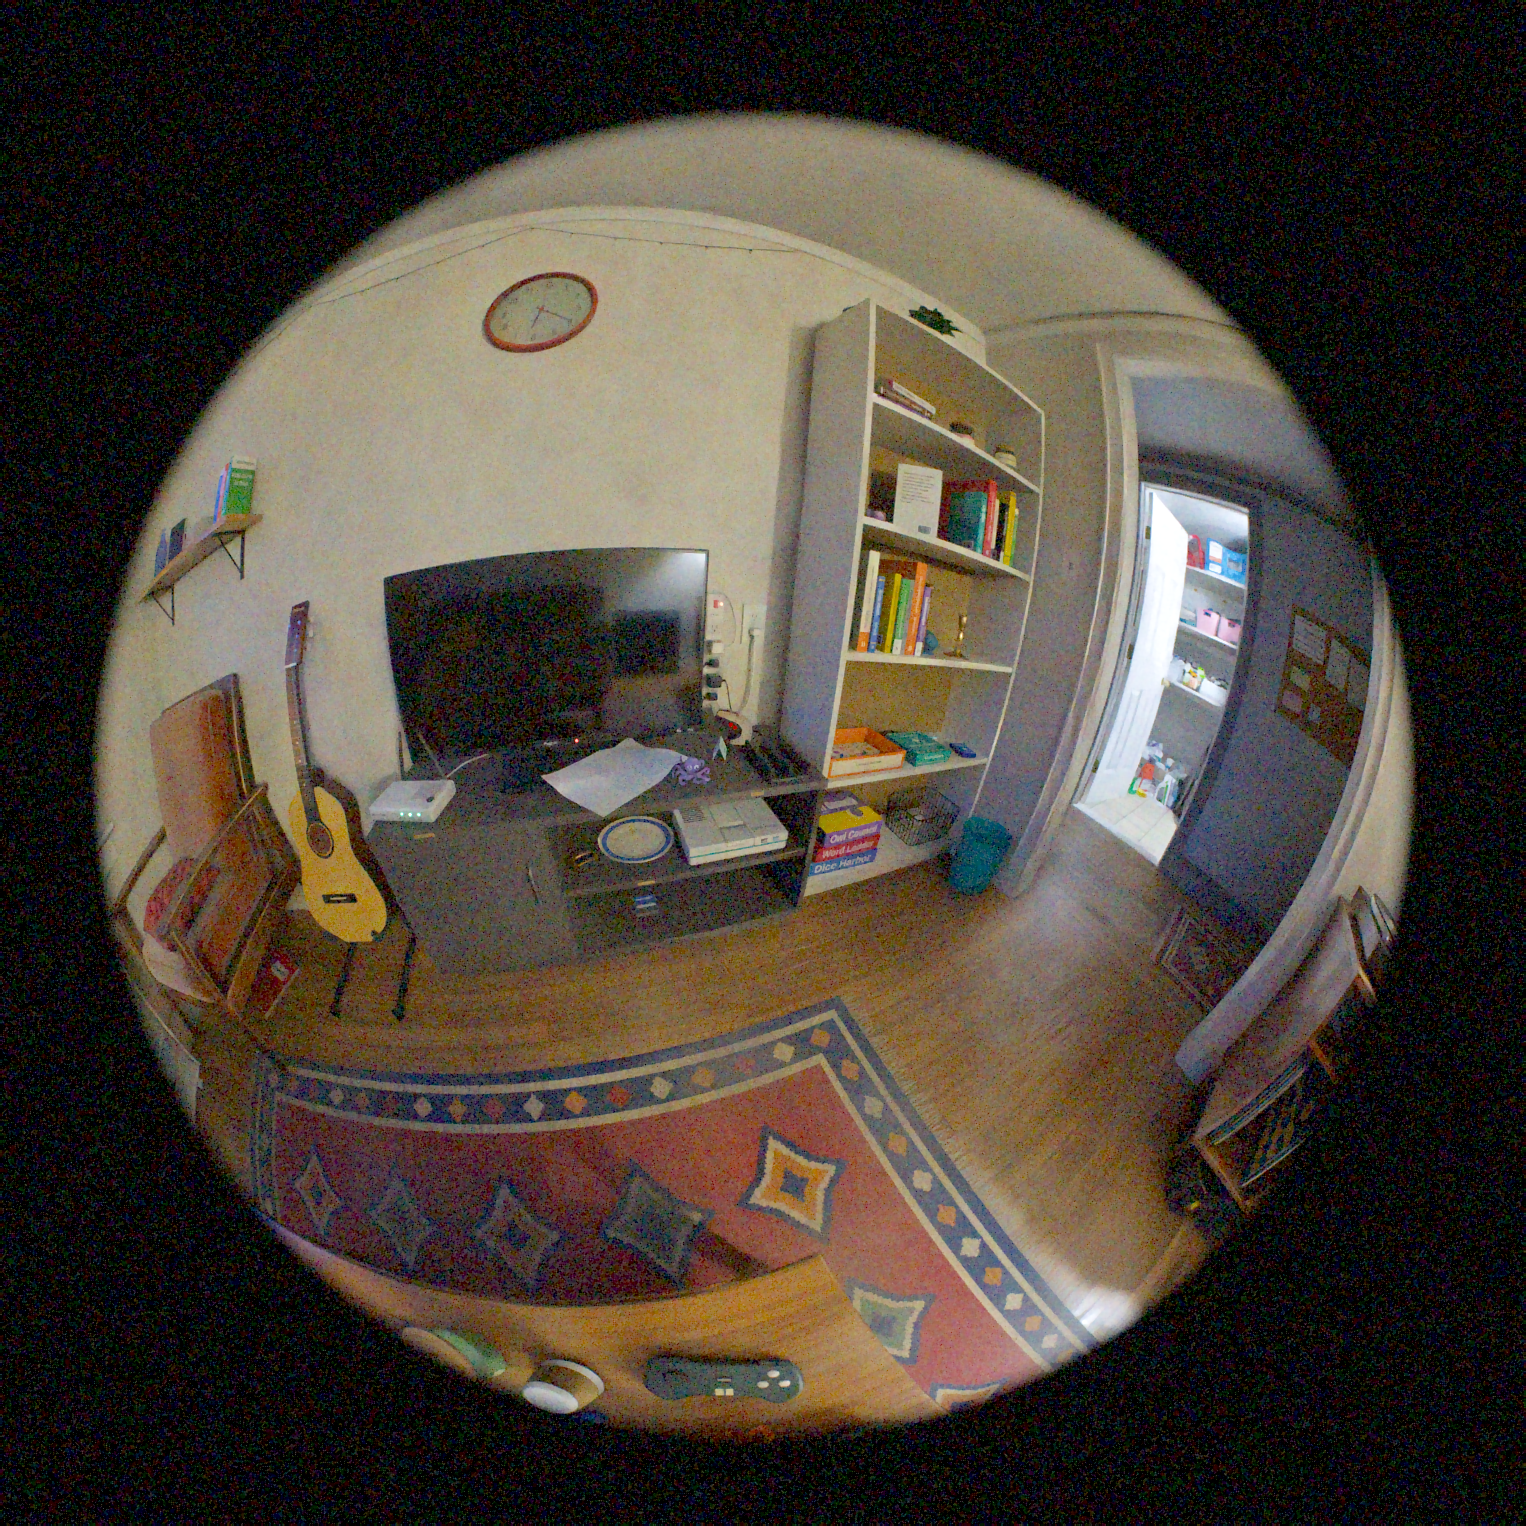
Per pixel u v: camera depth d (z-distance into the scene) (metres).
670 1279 0.322
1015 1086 0.691
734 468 0.881
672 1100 0.697
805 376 0.786
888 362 0.775
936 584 1.241
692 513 0.907
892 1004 0.962
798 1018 0.919
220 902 0.336
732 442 0.841
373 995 0.700
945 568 1.223
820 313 0.667
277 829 0.701
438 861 0.675
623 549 0.729
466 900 0.739
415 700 0.676
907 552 1.143
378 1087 0.483
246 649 0.459
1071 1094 0.623
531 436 0.651
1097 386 0.533
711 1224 0.448
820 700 1.037
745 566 1.028
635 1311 0.131
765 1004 0.958
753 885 1.241
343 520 0.510
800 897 1.144
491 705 0.761
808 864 1.088
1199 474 0.729
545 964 0.957
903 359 0.735
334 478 0.431
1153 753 2.502
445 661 0.675
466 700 0.731
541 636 0.745
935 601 1.272
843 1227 0.441
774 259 0.511
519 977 0.917
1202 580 1.550
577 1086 0.684
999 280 0.415
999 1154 0.536
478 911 0.763
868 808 1.358
